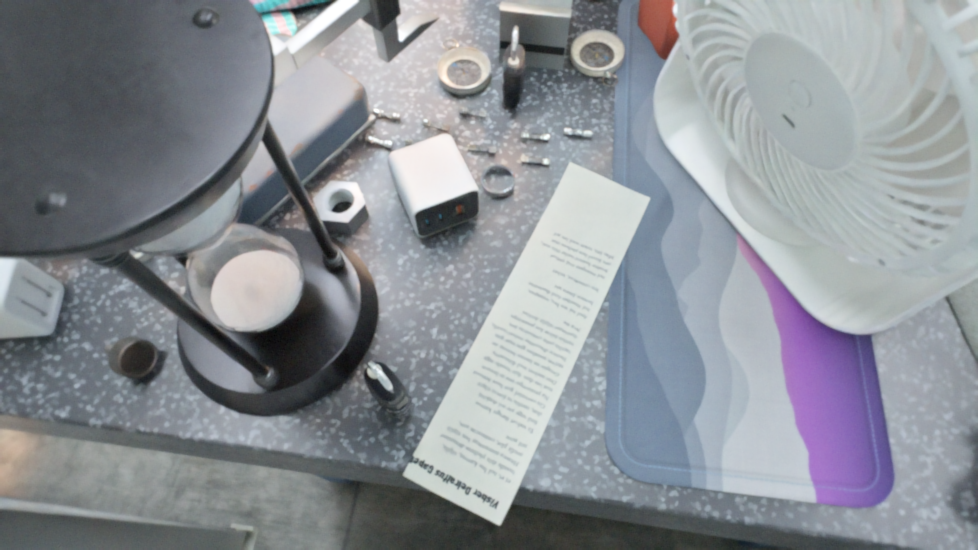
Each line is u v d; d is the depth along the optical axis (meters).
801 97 0.274
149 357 0.361
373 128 0.440
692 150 0.423
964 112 0.202
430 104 0.450
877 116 0.252
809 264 0.386
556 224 0.406
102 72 0.192
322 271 0.367
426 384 0.360
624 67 0.464
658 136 0.436
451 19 0.487
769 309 0.379
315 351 0.345
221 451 0.374
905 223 0.264
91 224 0.169
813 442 0.345
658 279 0.388
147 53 0.196
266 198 0.390
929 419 0.353
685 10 0.327
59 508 0.991
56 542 0.620
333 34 0.335
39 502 1.089
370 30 0.481
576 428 0.349
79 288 0.385
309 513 1.111
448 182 0.379
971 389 0.361
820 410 0.353
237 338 0.348
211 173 0.176
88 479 1.135
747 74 0.305
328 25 0.328
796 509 0.332
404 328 0.374
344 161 0.427
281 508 1.115
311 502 1.119
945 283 0.351
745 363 0.364
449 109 0.448
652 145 0.433
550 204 0.413
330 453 0.342
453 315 0.378
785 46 0.265
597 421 0.351
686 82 0.424
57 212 0.170
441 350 0.369
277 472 1.142
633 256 0.395
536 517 1.111
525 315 0.378
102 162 0.178
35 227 0.168
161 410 0.352
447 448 0.343
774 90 0.291
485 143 0.435
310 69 0.416
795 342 0.370
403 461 0.341
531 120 0.444
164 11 0.203
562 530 1.102
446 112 0.447
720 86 0.338
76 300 0.381
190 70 0.193
